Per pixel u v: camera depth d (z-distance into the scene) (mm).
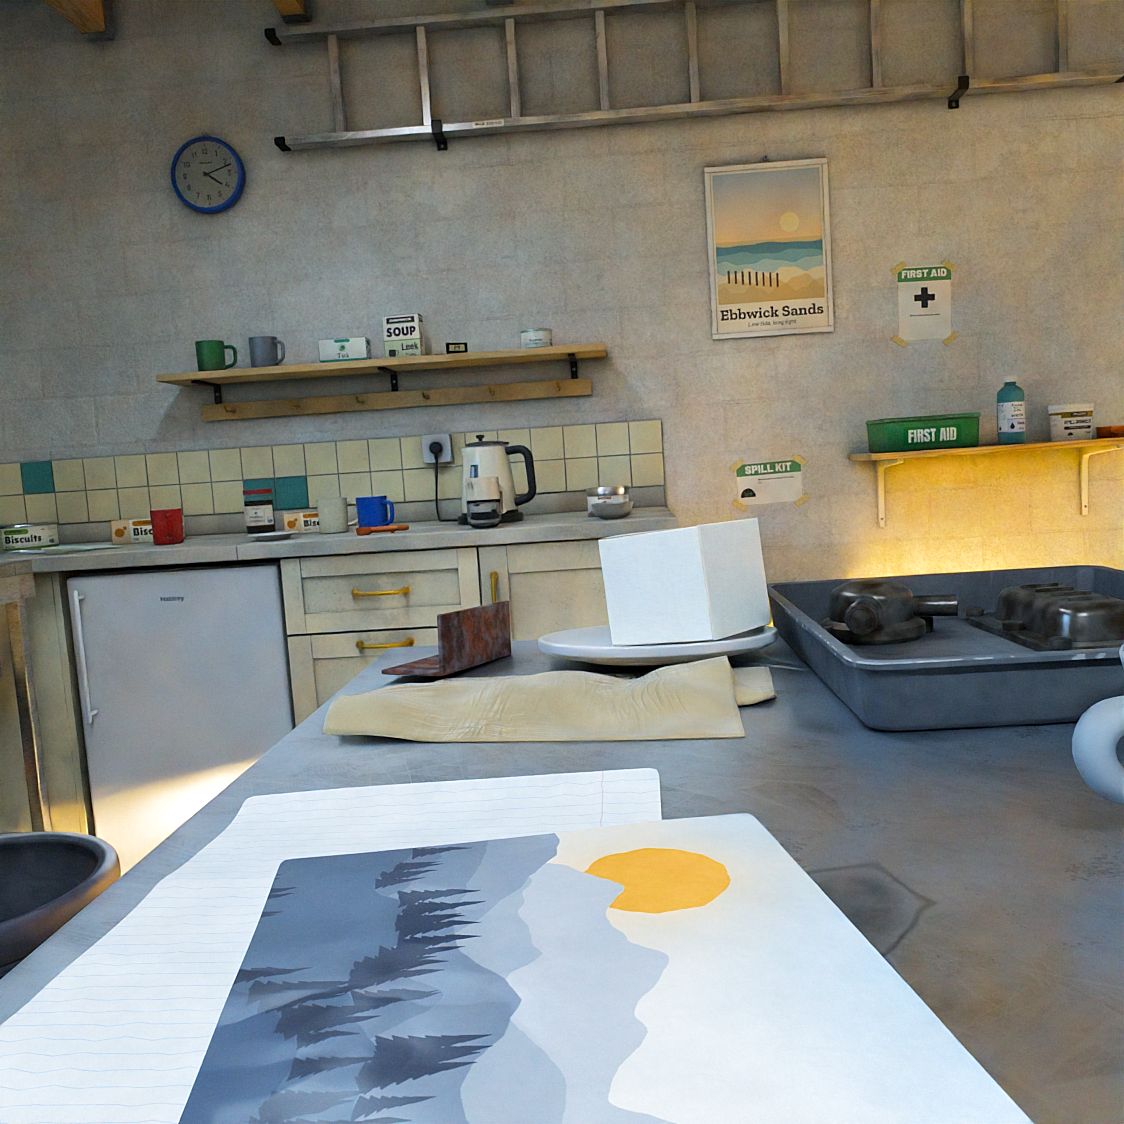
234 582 2504
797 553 3015
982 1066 269
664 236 2943
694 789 506
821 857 412
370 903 393
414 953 350
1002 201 2892
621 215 2942
